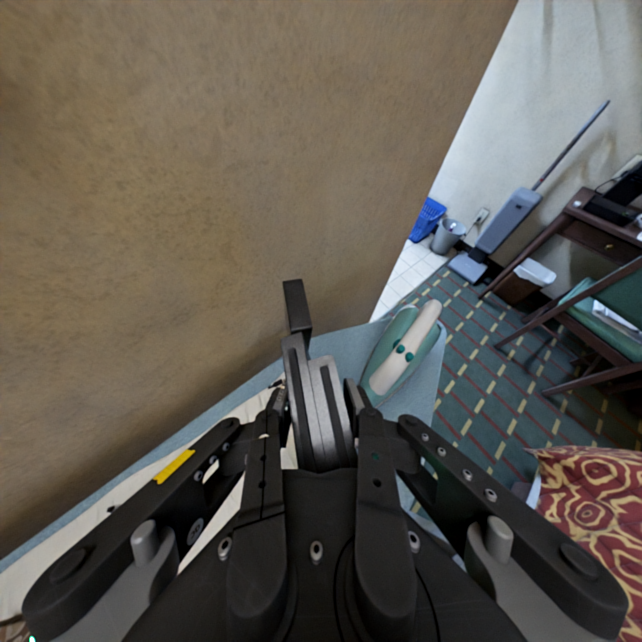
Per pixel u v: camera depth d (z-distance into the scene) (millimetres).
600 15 1052
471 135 1658
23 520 305
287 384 114
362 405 100
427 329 314
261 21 145
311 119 210
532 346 1526
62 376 210
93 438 293
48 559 257
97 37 110
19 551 260
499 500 53
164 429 401
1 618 231
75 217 146
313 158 240
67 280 165
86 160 133
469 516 57
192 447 74
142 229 176
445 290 1789
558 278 1590
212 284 259
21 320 162
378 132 279
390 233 509
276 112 186
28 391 198
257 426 84
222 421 88
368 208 378
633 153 1134
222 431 82
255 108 174
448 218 1967
